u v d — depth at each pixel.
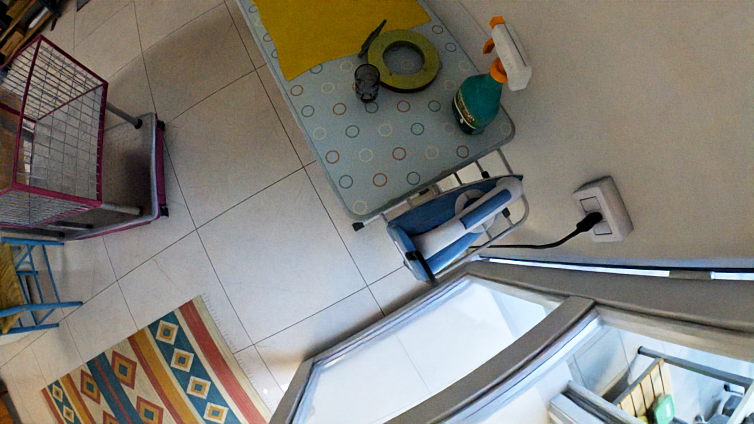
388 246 1.387
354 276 1.365
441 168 0.552
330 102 0.559
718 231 0.256
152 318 1.289
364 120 0.557
